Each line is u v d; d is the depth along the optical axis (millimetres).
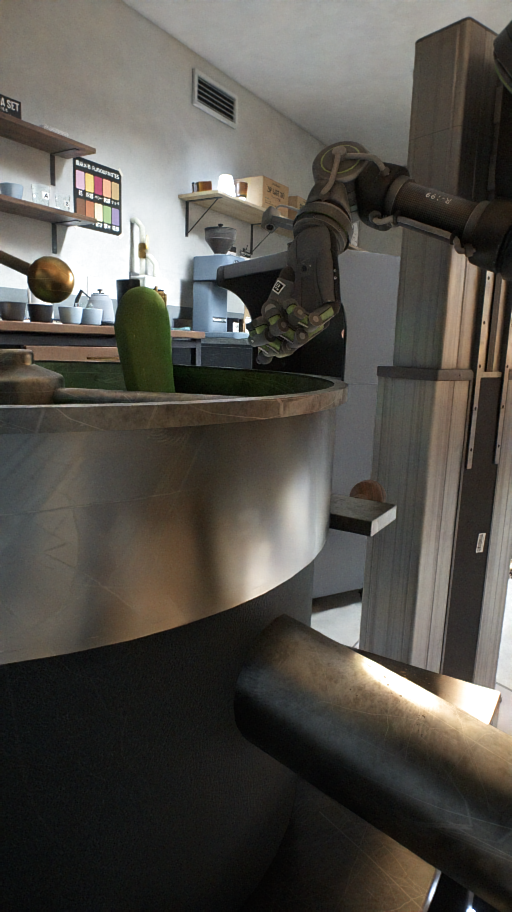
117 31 2662
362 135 4286
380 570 881
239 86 3497
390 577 866
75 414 184
